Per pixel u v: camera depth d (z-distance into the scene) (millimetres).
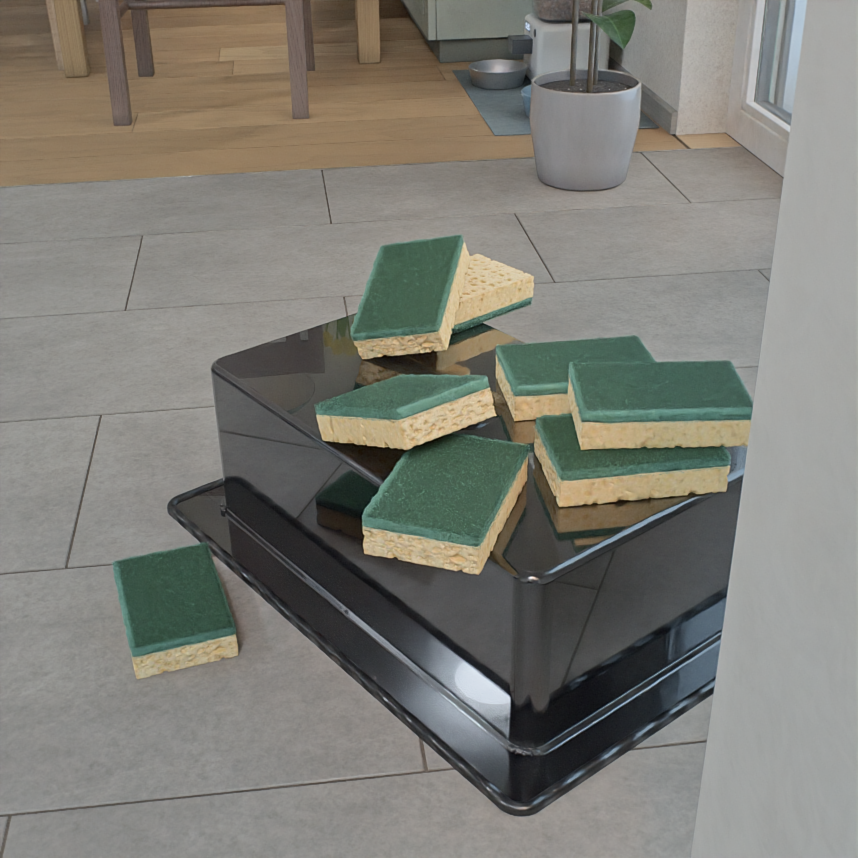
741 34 2216
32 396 1401
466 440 905
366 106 2558
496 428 983
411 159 2211
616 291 1649
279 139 2344
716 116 2320
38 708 936
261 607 1044
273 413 1022
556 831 820
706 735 898
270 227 1901
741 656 547
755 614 526
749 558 528
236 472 1123
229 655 984
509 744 884
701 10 2216
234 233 1877
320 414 956
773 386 486
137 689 953
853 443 419
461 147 2275
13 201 2038
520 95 2609
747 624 536
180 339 1534
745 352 1474
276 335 1540
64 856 807
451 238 1134
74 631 1019
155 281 1708
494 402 1014
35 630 1021
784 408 477
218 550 1108
